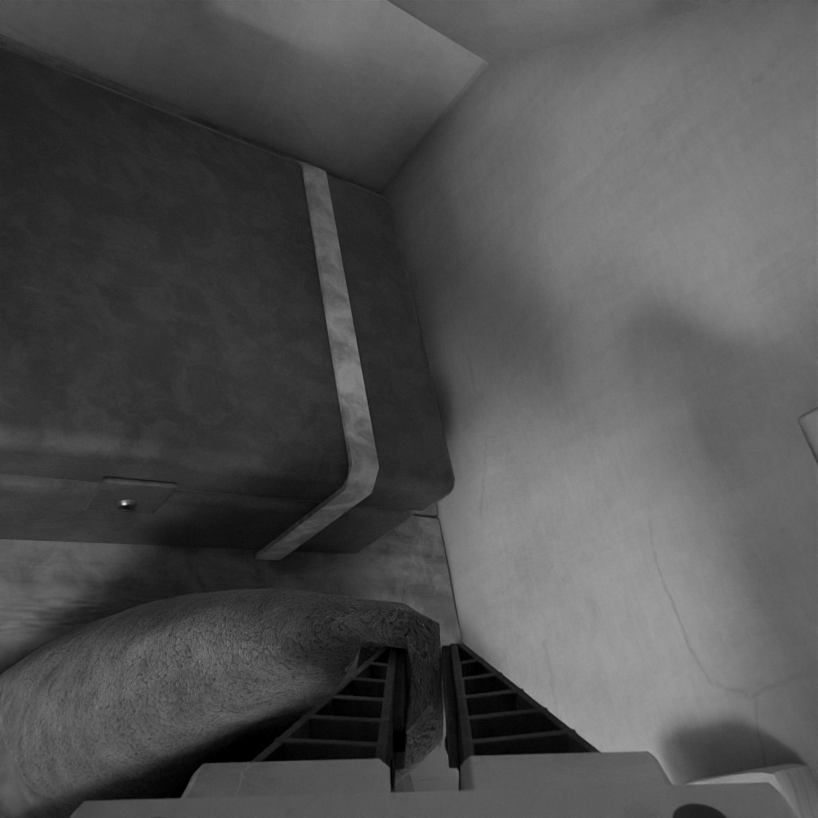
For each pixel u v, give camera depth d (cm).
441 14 72.5
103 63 74.0
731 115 54.7
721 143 55.0
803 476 46.1
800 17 51.5
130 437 41.0
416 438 54.7
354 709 13.9
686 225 56.3
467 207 79.4
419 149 89.4
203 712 20.8
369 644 17.9
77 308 42.8
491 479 69.1
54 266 43.2
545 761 10.5
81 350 41.7
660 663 51.8
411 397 56.5
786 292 49.0
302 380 50.6
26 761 25.7
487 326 73.3
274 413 47.8
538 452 64.8
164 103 78.2
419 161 88.9
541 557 62.4
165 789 25.1
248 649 19.2
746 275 51.5
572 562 59.7
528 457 65.7
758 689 46.1
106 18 70.2
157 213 49.9
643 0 59.9
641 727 52.2
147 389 43.0
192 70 76.2
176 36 72.8
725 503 49.9
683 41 59.5
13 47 69.3
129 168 50.3
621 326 59.7
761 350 49.7
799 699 44.0
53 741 24.7
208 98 79.3
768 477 47.8
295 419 48.6
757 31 54.1
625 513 56.3
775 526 46.9
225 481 45.8
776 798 8.6
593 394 60.9
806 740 43.3
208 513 49.7
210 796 10.0
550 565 61.5
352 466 49.3
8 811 26.9
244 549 59.0
